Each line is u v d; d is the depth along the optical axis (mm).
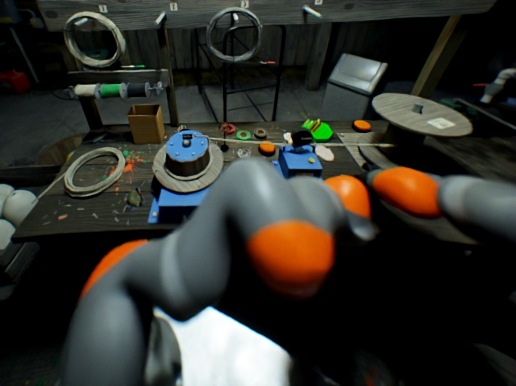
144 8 1033
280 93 3136
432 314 1165
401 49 3605
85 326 474
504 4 3303
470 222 543
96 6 1034
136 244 563
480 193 540
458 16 1068
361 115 2042
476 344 931
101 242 1608
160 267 456
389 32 3477
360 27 3444
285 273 363
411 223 894
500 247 523
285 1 1008
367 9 1022
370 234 635
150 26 1072
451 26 1093
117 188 1044
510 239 503
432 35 3495
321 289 1208
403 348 1222
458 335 1209
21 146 2458
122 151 1239
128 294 504
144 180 1074
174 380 702
